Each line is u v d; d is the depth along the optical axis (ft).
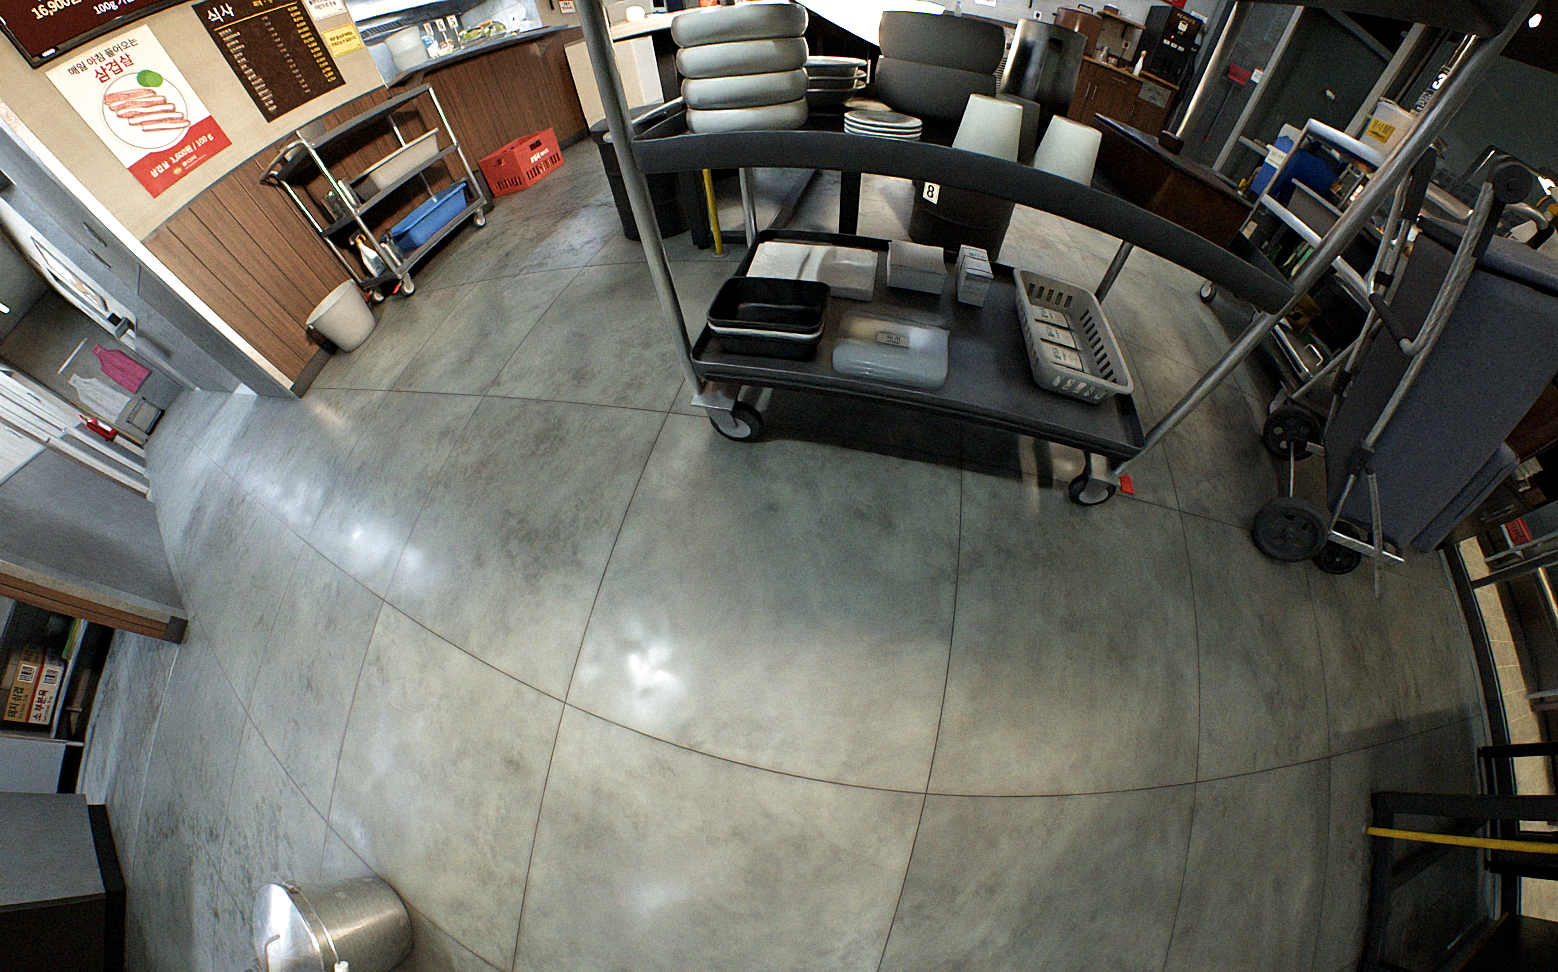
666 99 2.240
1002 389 1.884
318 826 1.237
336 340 3.499
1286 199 2.009
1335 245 0.452
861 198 4.265
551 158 6.115
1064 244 3.922
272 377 2.983
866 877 1.434
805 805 1.633
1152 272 3.827
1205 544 2.083
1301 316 2.366
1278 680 1.532
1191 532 2.136
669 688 1.916
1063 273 3.557
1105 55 5.933
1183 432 2.544
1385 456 0.951
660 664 1.973
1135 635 1.872
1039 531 2.220
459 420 2.841
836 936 1.280
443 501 2.473
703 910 1.360
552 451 2.612
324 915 0.648
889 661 1.948
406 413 2.974
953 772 1.660
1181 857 1.178
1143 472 2.377
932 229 3.358
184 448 3.826
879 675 1.918
